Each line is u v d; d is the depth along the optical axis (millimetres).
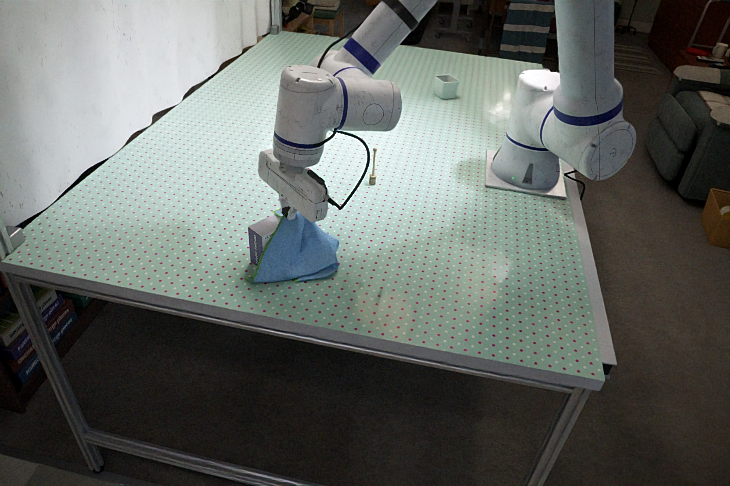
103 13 1400
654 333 2353
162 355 2083
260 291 1121
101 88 1445
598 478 1775
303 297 1115
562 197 1499
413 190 1488
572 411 1074
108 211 1317
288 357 2119
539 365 1006
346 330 1048
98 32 1390
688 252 2874
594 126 1227
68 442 1755
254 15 2379
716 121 2919
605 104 1194
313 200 1034
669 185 3477
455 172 1587
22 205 1248
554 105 1269
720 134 2946
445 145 1727
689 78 3458
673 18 5535
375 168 1575
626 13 6725
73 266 1145
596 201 3245
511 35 4759
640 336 2333
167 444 1779
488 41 4924
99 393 1921
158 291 1101
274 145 1027
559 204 1480
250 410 1911
